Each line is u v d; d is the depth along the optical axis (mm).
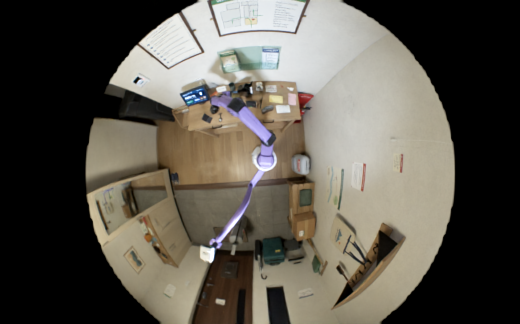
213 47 331
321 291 886
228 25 178
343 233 733
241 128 1482
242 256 1891
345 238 696
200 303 626
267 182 1850
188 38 160
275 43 386
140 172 1064
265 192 1881
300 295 903
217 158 1717
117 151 487
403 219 262
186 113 1148
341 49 323
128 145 729
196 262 1420
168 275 829
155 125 1437
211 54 391
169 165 1638
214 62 484
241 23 184
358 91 499
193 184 1748
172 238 1326
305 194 1492
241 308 743
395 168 354
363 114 535
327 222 1153
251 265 1664
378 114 406
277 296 997
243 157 1753
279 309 749
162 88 489
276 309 753
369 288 275
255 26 224
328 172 1134
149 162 1306
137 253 509
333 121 918
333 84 742
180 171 1684
